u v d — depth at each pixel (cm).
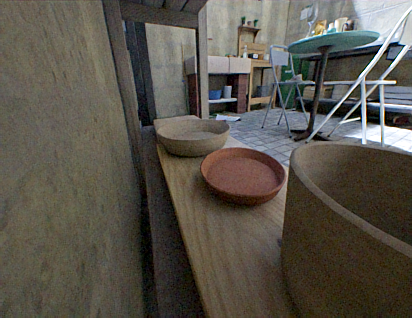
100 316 15.5
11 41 9.5
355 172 14.2
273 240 16.4
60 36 16.6
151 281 45.5
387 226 13.2
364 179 14.0
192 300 13.6
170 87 267.2
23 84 10.0
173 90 271.2
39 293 8.8
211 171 28.3
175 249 18.0
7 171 7.9
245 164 30.4
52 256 10.3
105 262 19.4
